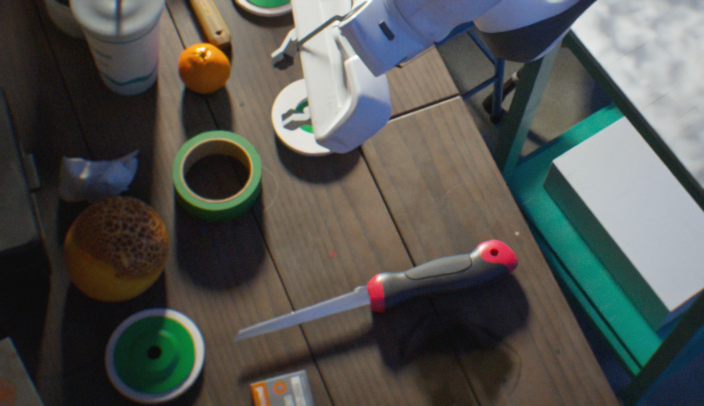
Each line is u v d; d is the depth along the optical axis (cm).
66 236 145.0
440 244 151.1
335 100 134.2
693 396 245.8
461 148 157.7
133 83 152.3
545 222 235.1
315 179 152.9
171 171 150.7
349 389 141.1
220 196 150.1
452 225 152.5
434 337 145.4
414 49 131.5
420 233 151.4
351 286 146.9
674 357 208.2
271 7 162.7
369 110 132.2
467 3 128.7
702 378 247.8
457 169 156.3
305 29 140.5
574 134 245.1
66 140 150.7
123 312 141.7
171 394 137.1
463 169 156.4
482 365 144.5
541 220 235.2
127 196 148.4
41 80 154.1
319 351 142.7
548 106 272.8
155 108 154.5
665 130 180.5
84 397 136.5
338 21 136.6
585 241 234.4
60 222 145.7
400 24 130.7
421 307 146.9
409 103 159.8
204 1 161.0
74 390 136.8
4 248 133.0
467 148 157.9
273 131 155.2
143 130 152.8
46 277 141.0
